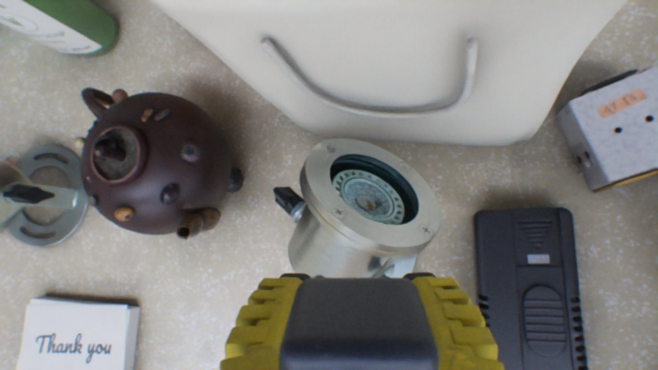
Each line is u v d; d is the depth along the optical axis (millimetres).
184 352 386
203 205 324
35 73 464
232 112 400
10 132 463
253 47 197
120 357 385
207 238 393
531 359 287
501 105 241
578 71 329
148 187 301
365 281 82
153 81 426
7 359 431
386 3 147
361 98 255
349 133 345
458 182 342
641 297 304
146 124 305
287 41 184
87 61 449
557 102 331
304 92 255
